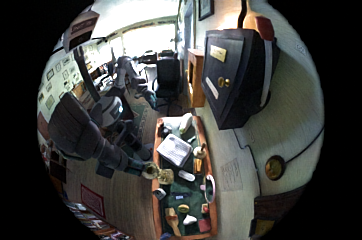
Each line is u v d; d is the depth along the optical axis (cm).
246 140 22.6
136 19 273.0
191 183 41.9
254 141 18.9
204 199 34.7
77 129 5.4
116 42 415.2
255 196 12.1
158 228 20.7
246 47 8.8
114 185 95.6
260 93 11.4
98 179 93.6
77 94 286.1
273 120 12.5
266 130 14.7
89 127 7.3
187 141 60.2
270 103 13.1
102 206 56.0
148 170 24.1
